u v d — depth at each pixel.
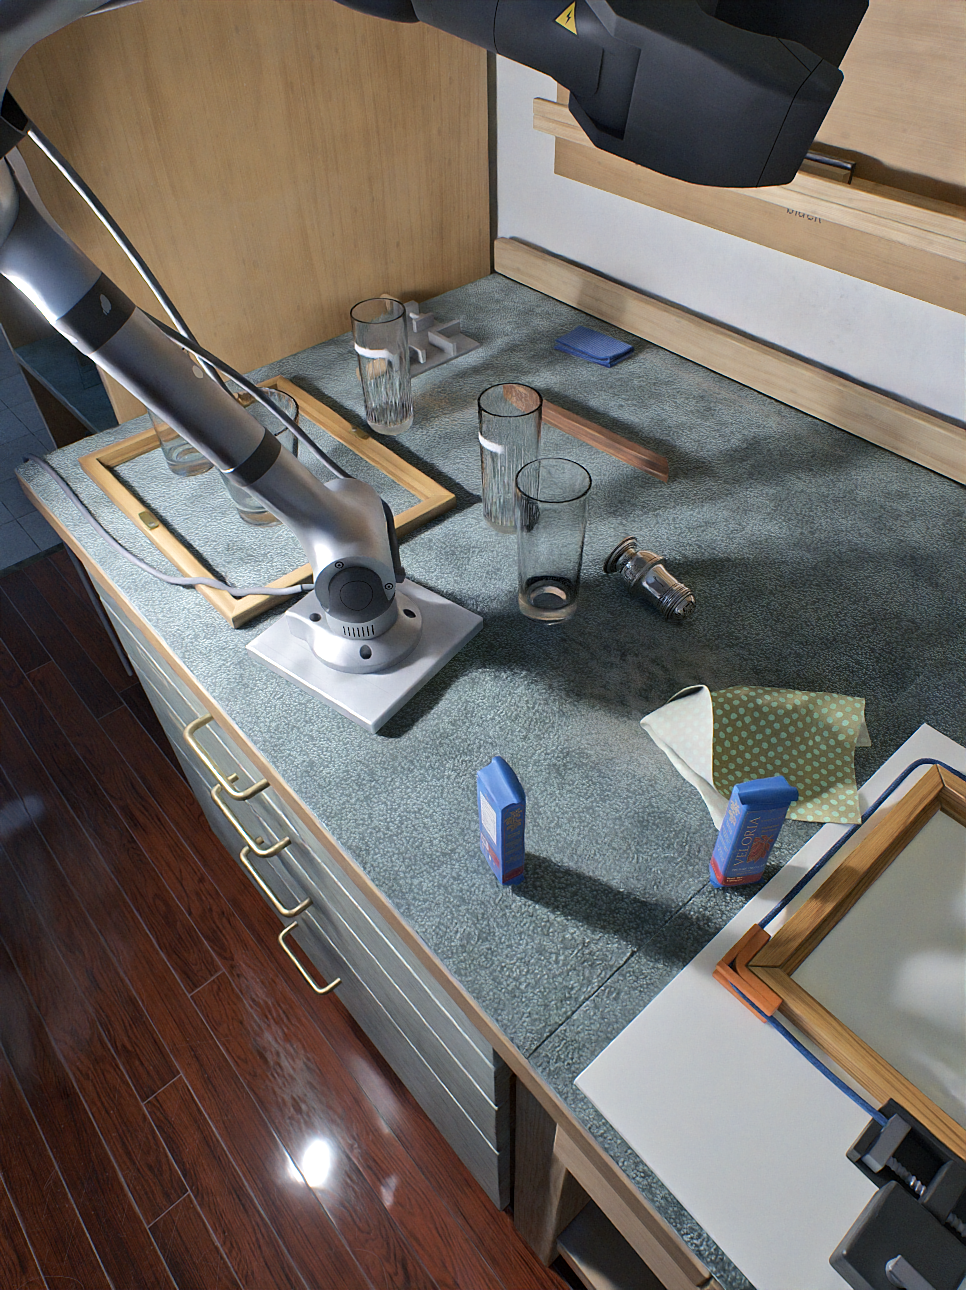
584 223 1.231
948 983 0.567
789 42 0.377
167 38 0.916
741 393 1.091
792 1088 0.525
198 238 1.053
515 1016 0.565
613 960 0.589
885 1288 0.433
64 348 1.426
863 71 0.843
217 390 0.593
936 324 0.927
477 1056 0.711
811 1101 0.520
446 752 0.714
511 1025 0.561
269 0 0.962
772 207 0.984
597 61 0.409
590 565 0.871
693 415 1.059
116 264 1.006
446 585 0.856
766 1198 0.486
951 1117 0.512
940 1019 0.551
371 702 0.734
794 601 0.828
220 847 1.630
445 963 0.591
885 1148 0.486
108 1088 1.340
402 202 1.218
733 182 0.439
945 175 0.833
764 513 0.922
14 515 2.364
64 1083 1.347
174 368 0.565
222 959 1.479
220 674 0.781
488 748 0.716
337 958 1.081
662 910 0.613
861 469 0.973
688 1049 0.542
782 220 0.983
